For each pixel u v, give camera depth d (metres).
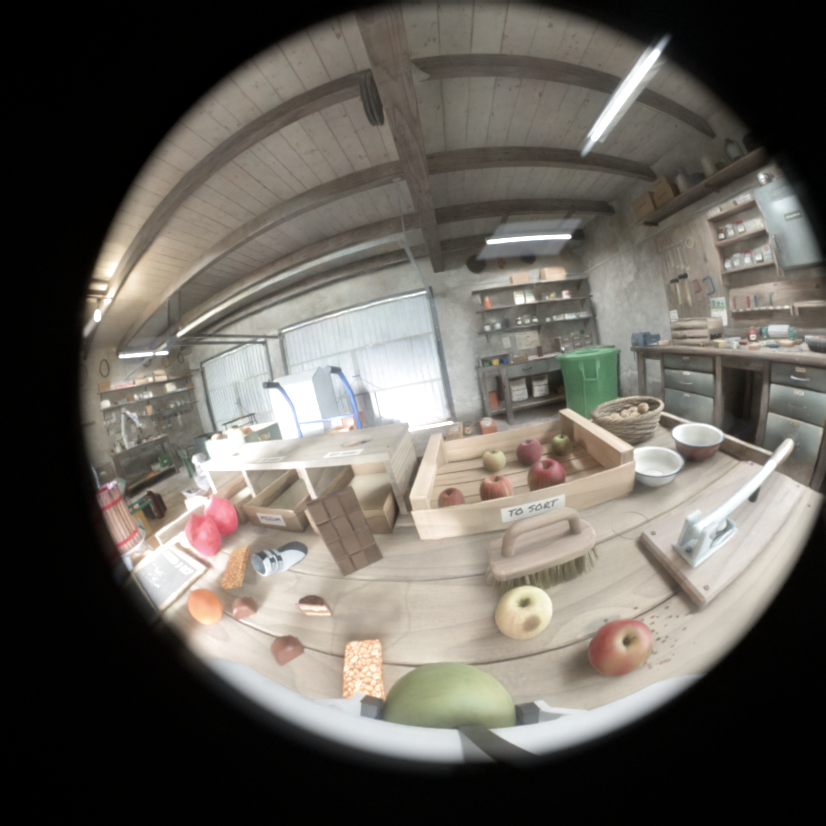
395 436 0.516
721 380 1.023
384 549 0.349
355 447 0.479
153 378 2.376
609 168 1.405
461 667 0.073
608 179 1.772
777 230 0.441
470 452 0.648
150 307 1.423
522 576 0.244
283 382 1.994
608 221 2.457
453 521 0.353
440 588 0.260
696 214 1.185
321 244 2.269
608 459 0.436
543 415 3.252
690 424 0.415
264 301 3.149
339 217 1.963
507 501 0.348
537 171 1.740
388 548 0.352
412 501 0.352
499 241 2.797
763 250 0.655
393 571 0.297
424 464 0.465
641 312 2.400
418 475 0.422
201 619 0.097
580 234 3.117
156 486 1.807
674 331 1.459
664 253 1.726
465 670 0.070
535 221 2.849
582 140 1.250
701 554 0.152
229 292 2.286
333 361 3.636
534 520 0.250
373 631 0.188
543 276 3.311
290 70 0.346
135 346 1.948
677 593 0.145
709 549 0.154
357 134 1.026
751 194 0.567
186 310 2.205
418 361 3.669
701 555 0.153
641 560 0.215
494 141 1.326
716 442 0.338
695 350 1.194
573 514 0.250
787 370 0.502
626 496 0.353
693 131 0.710
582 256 3.371
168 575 0.143
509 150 1.392
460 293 3.483
